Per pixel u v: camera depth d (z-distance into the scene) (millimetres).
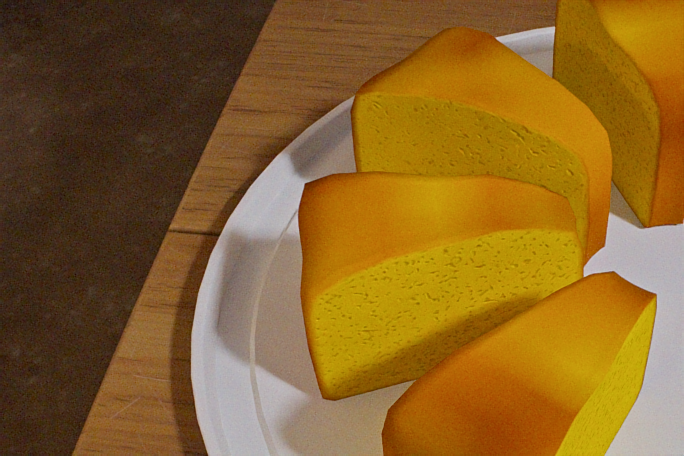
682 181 341
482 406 256
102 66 1594
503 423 253
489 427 254
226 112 414
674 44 324
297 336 341
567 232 293
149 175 1462
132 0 1684
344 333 301
